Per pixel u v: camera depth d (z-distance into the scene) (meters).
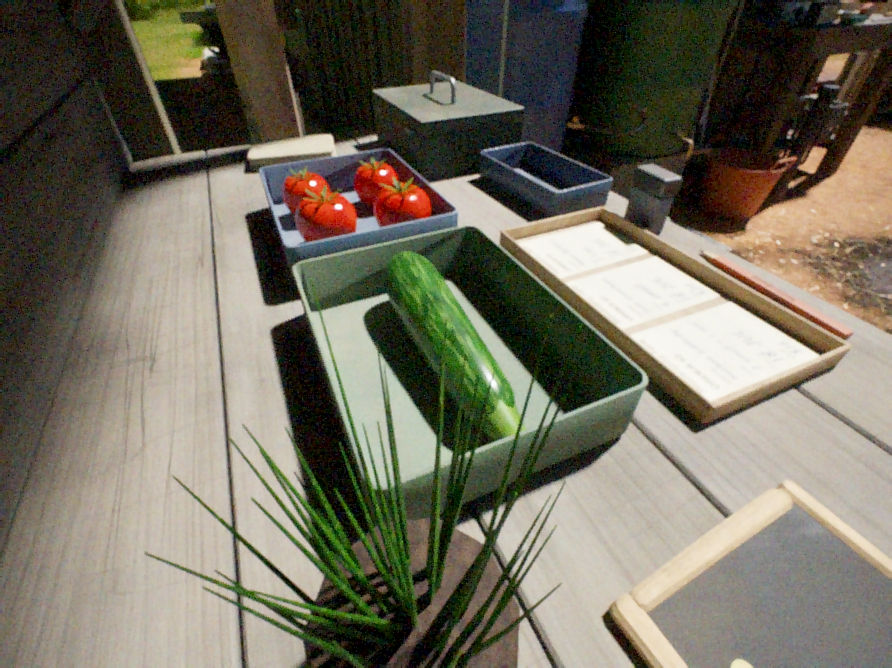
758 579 0.226
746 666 0.198
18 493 0.271
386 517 0.136
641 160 2.038
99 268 0.496
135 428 0.319
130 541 0.255
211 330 0.405
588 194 0.565
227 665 0.208
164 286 0.465
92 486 0.283
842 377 0.345
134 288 0.463
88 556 0.249
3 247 0.330
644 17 1.739
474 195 0.637
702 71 1.857
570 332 0.337
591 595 0.229
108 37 0.683
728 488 0.274
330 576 0.092
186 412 0.330
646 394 0.335
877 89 2.557
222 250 0.524
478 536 0.254
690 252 0.499
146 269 0.492
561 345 0.354
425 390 0.338
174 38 9.817
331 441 0.307
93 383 0.355
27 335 0.327
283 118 0.975
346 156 0.621
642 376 0.275
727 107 2.896
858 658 0.200
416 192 0.492
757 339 0.374
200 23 5.007
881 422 0.310
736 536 0.241
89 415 0.329
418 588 0.164
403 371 0.355
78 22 0.639
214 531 0.258
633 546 0.247
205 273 0.483
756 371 0.345
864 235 2.257
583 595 0.229
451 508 0.136
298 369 0.364
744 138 2.764
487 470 0.250
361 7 2.294
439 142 0.658
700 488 0.276
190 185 0.688
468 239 0.450
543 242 0.514
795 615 0.213
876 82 2.551
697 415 0.314
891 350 0.367
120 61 0.705
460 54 0.908
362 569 0.167
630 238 0.519
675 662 0.198
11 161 0.377
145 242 0.543
